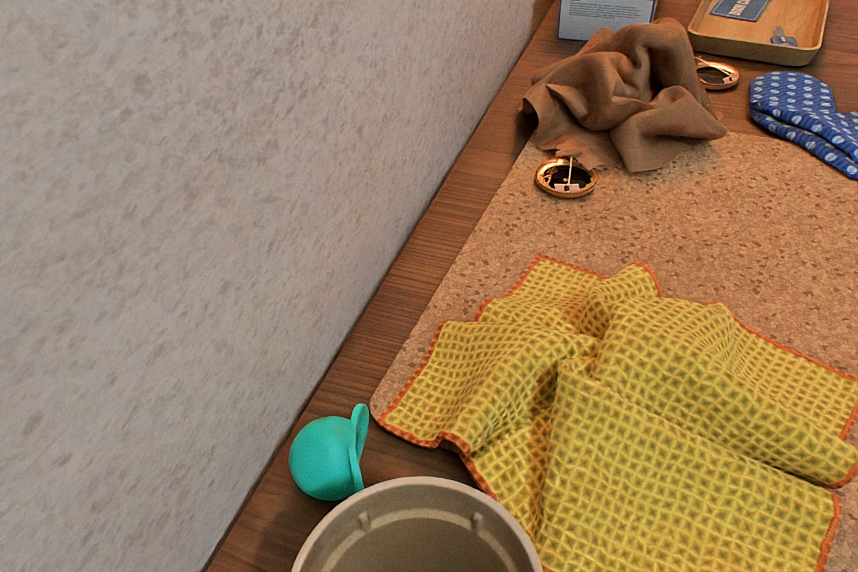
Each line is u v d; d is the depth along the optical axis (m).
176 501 0.318
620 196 0.531
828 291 0.445
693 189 0.534
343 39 0.375
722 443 0.343
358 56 0.397
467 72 0.605
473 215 0.529
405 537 0.285
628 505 0.329
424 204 0.571
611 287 0.413
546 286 0.457
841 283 0.450
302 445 0.334
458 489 0.266
